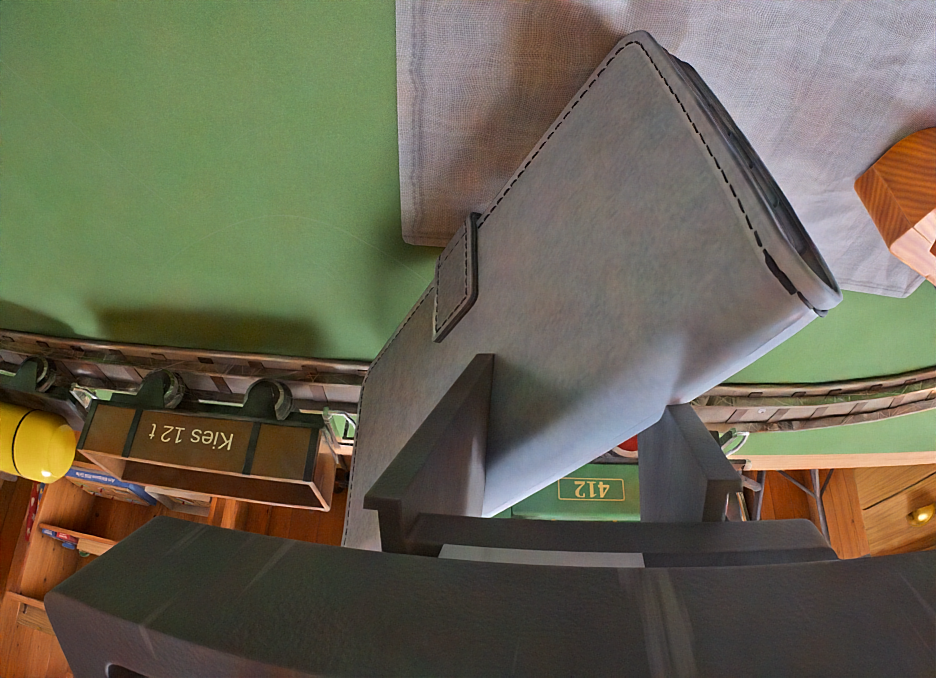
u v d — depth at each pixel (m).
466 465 0.099
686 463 0.071
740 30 0.118
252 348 0.267
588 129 0.127
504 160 0.163
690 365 0.081
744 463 0.251
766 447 0.354
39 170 0.164
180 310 0.241
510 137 0.155
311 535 2.021
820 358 0.251
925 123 0.129
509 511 0.234
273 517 2.047
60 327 0.259
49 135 0.151
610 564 0.053
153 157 0.163
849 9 0.105
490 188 0.173
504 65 0.135
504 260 0.148
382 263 0.209
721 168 0.082
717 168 0.083
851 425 0.323
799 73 0.124
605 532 0.060
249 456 0.240
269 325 0.249
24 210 0.182
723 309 0.075
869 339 0.234
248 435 0.247
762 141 0.146
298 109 0.150
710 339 0.077
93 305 0.240
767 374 0.267
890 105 0.127
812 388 0.272
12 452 0.235
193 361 0.274
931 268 0.143
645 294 0.091
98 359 0.270
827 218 0.170
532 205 0.143
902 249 0.137
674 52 0.127
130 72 0.134
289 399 0.271
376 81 0.142
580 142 0.129
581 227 0.117
